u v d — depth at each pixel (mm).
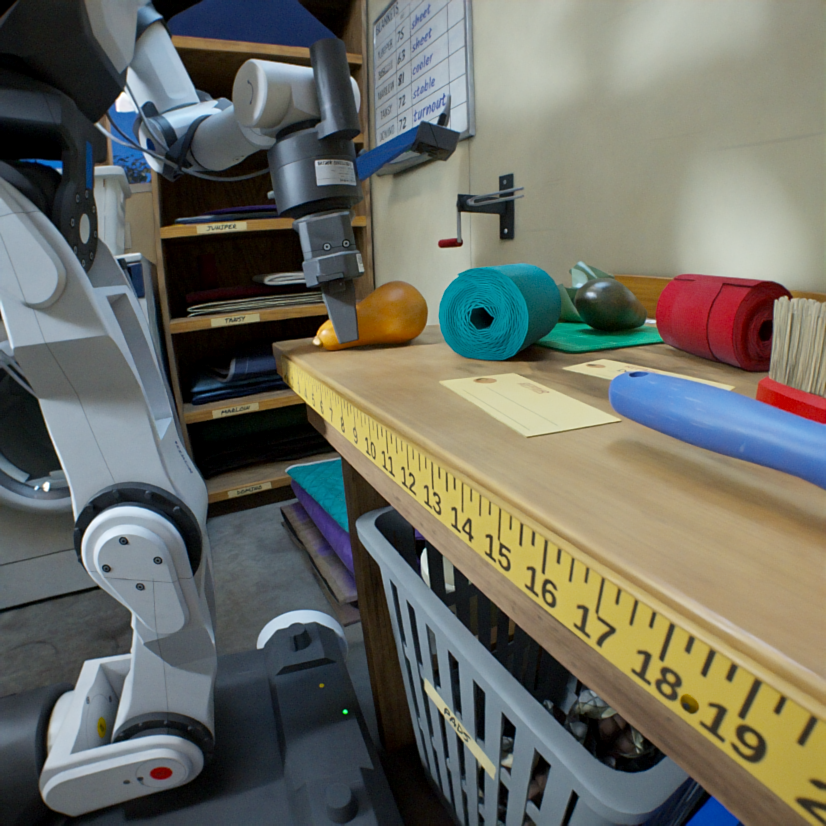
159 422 491
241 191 1833
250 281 1974
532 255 965
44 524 1087
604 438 218
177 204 1715
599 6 647
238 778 576
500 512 169
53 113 292
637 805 223
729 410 149
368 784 551
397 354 436
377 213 1599
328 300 431
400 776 739
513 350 381
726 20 494
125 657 602
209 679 520
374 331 460
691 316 380
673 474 177
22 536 1060
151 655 480
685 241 648
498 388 306
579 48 709
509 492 171
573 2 688
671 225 662
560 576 144
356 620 1166
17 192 293
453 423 245
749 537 130
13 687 853
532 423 238
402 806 680
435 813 667
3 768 432
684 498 158
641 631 116
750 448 140
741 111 512
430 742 600
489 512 176
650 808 222
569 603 142
